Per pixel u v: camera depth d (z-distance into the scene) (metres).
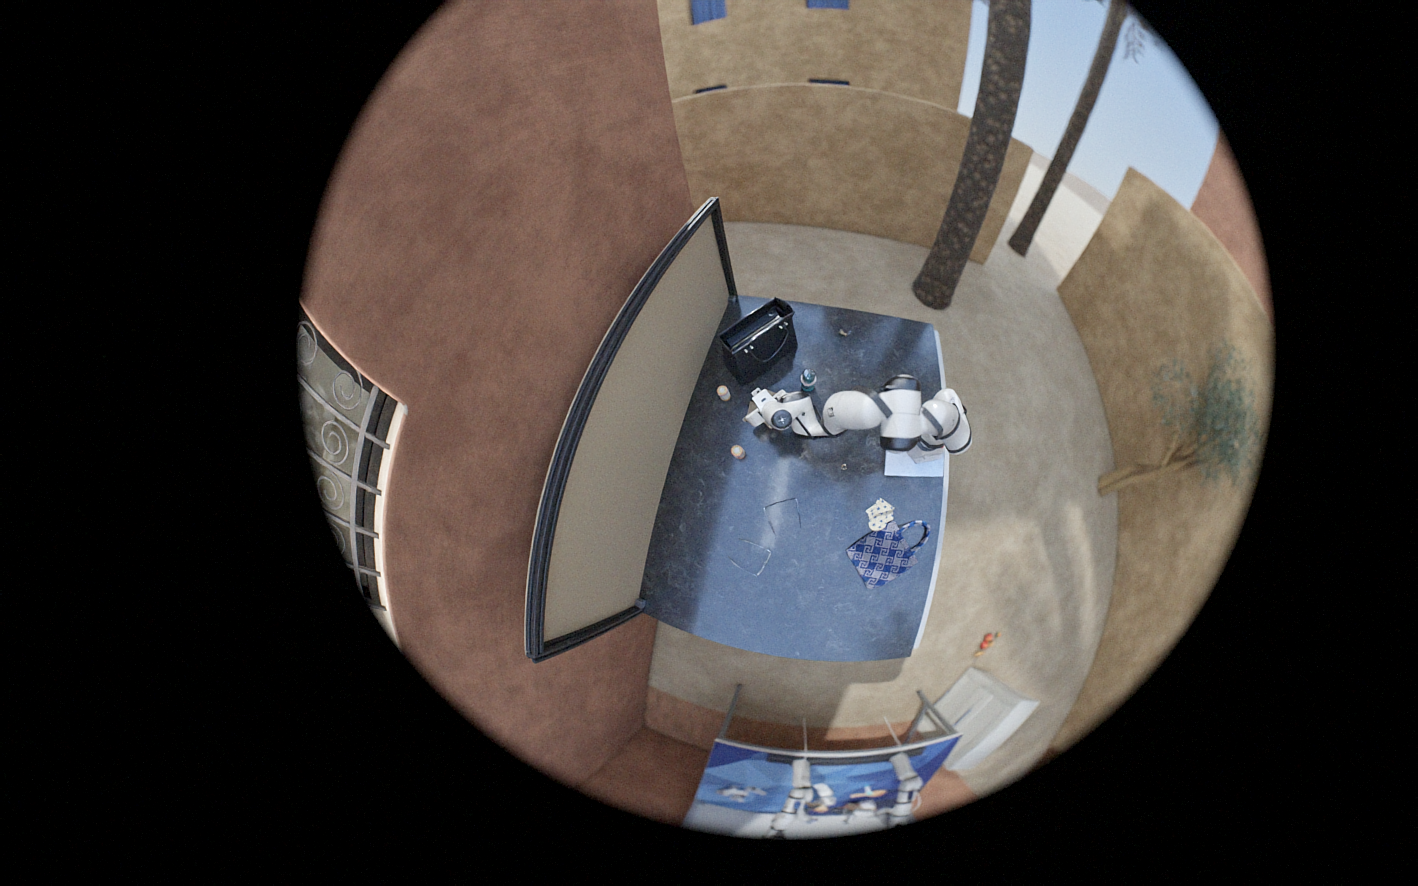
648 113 0.669
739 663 0.912
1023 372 2.235
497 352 0.391
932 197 2.764
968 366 2.324
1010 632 0.681
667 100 0.723
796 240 3.479
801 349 1.408
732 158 2.905
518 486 0.423
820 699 0.657
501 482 0.360
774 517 0.950
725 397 1.221
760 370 1.297
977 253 3.204
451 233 0.181
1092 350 2.169
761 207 3.560
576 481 0.502
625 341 0.726
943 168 2.356
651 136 0.759
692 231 0.941
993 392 2.138
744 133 2.561
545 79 0.198
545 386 0.583
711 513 0.954
